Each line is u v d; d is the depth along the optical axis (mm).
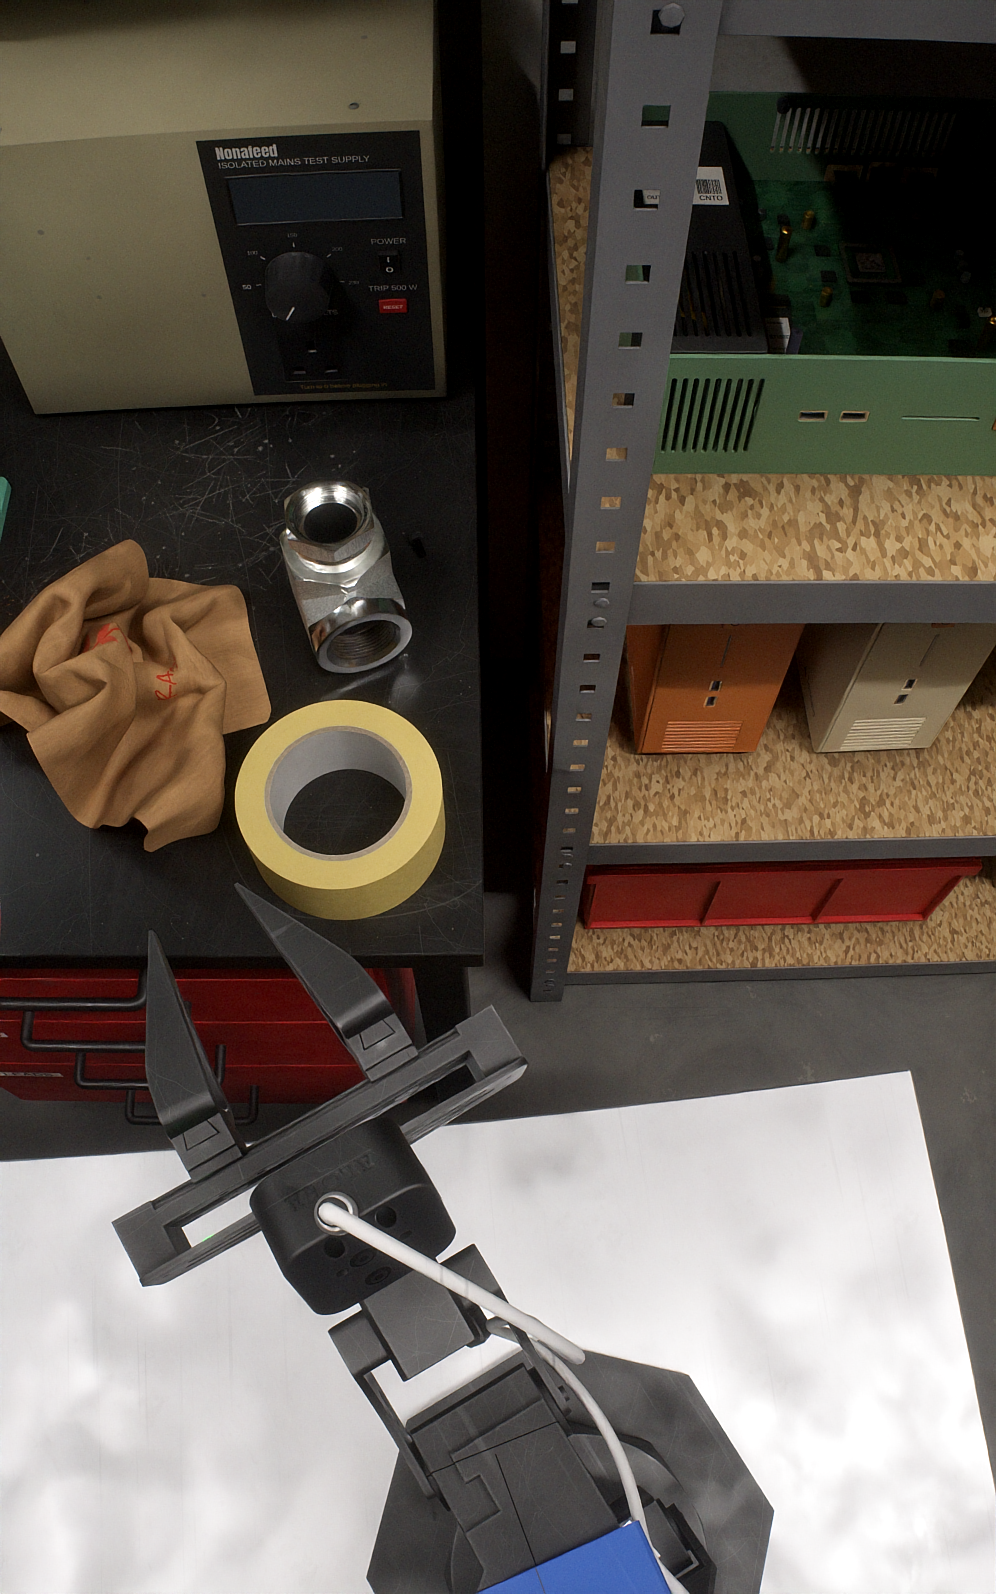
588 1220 713
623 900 1327
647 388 561
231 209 731
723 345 684
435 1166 729
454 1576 563
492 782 1588
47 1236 716
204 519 856
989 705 1097
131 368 854
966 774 1069
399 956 721
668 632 901
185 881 742
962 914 1389
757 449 720
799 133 779
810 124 772
